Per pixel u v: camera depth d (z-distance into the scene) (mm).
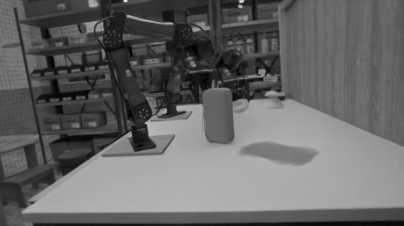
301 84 1438
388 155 586
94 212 464
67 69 2630
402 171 500
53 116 2843
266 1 15803
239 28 2424
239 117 1233
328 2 1000
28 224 1817
